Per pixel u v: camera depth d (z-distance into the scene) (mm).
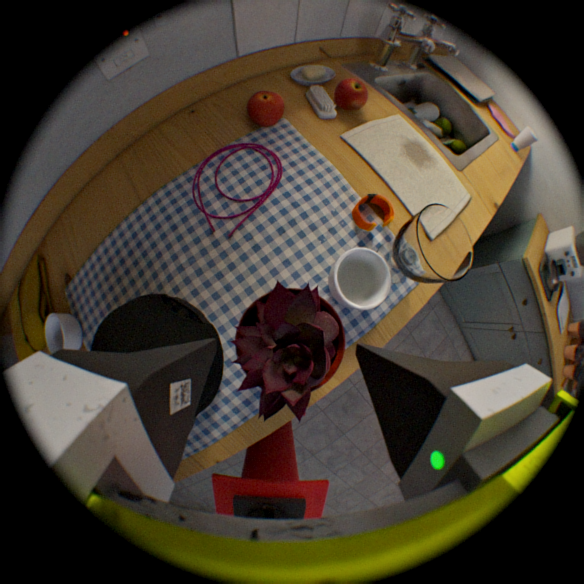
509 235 760
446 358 1233
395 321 298
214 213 291
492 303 852
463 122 461
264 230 294
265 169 305
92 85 137
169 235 282
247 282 285
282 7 179
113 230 273
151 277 274
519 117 403
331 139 322
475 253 968
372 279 283
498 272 725
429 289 308
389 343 1209
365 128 327
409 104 556
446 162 345
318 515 278
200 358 72
